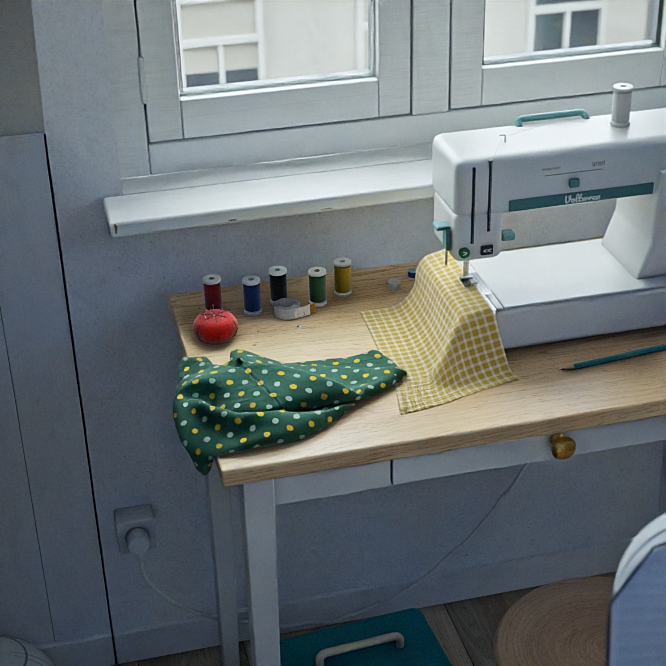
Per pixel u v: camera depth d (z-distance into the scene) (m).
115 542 2.311
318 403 1.758
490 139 1.832
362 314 2.002
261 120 2.077
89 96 1.932
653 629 1.088
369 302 2.036
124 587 2.361
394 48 2.073
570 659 1.771
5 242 2.006
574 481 2.495
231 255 2.106
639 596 1.084
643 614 1.086
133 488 2.267
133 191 2.023
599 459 2.484
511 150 1.796
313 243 2.130
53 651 2.375
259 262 2.123
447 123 2.154
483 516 2.482
